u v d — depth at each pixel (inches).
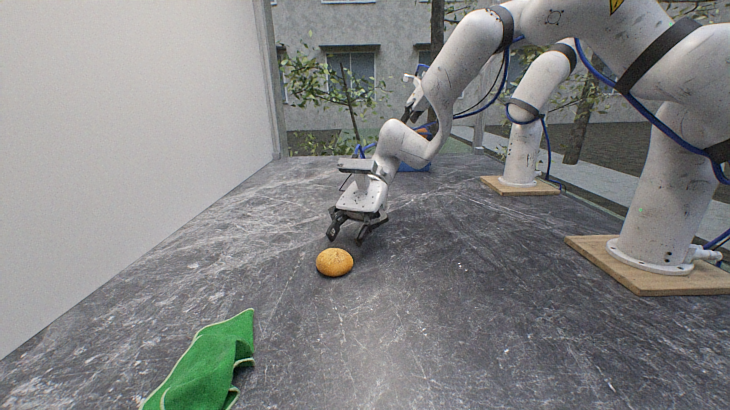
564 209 32.96
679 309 17.81
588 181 154.10
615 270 20.70
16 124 16.37
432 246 25.75
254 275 22.20
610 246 23.08
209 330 16.91
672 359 14.56
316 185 43.84
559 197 36.63
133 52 24.88
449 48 20.77
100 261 21.34
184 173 31.55
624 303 18.41
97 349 15.96
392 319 17.57
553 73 30.90
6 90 15.95
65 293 18.82
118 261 22.89
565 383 13.51
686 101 15.08
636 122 406.18
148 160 26.33
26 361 15.32
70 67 19.48
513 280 20.89
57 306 18.31
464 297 19.29
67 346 16.20
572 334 16.19
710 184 18.06
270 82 57.66
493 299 19.04
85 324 17.76
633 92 18.36
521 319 17.33
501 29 19.85
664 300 18.59
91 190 20.77
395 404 12.77
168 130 29.12
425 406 12.66
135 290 20.80
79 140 19.98
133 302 19.57
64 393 13.60
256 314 18.23
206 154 36.05
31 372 14.70
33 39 17.32
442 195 38.33
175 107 30.29
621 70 17.99
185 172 31.73
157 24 27.90
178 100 30.81
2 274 15.58
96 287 20.98
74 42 19.79
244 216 33.16
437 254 24.47
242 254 25.19
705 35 13.95
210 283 21.38
